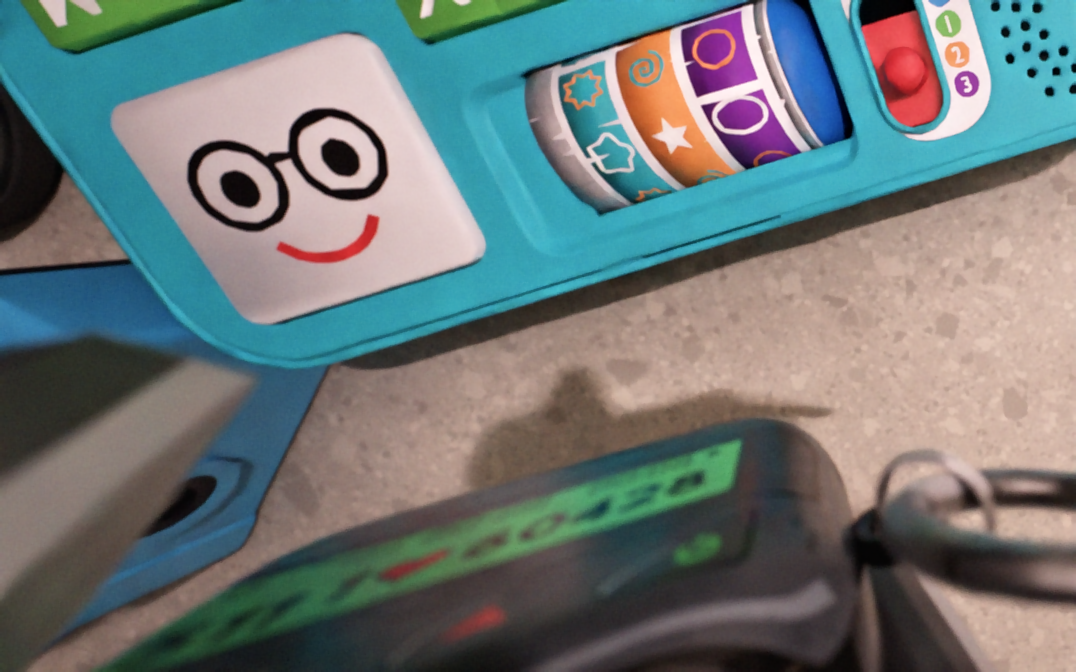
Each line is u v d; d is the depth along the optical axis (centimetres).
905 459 5.5
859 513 21.6
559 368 20.3
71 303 14.4
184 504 18.2
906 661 6.1
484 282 15.3
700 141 14.3
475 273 15.2
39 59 13.5
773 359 20.4
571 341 20.2
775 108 14.1
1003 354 20.6
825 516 5.2
